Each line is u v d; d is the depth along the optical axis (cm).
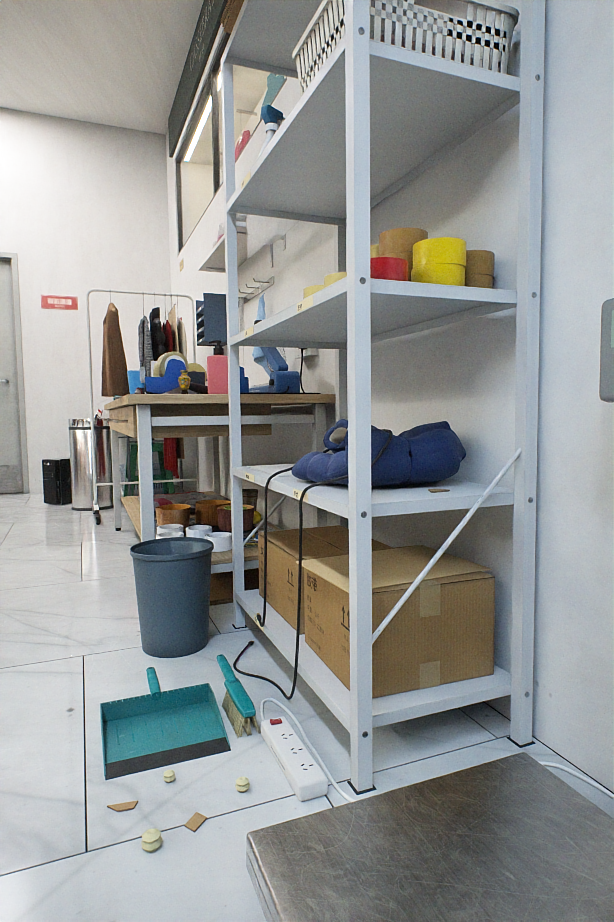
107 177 521.0
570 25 104.7
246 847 83.0
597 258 101.3
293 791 104.3
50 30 390.3
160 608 160.0
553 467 112.7
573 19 104.0
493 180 125.3
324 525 205.4
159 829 95.2
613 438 99.8
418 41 105.2
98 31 392.0
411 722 127.1
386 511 105.5
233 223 175.0
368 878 74.8
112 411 297.7
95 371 528.4
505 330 123.7
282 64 175.4
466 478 138.4
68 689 144.4
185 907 80.1
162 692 132.3
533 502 114.4
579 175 104.2
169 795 103.7
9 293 502.8
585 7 101.5
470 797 90.2
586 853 78.5
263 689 143.1
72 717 131.0
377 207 173.1
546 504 114.8
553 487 113.0
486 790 91.8
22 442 508.9
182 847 91.2
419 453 121.8
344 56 102.3
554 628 114.2
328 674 124.4
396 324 152.7
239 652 165.5
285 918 69.0
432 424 131.2
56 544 308.3
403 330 157.7
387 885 73.6
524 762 99.0
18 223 497.1
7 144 490.0
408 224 157.6
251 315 301.2
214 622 189.7
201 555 162.6
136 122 514.3
